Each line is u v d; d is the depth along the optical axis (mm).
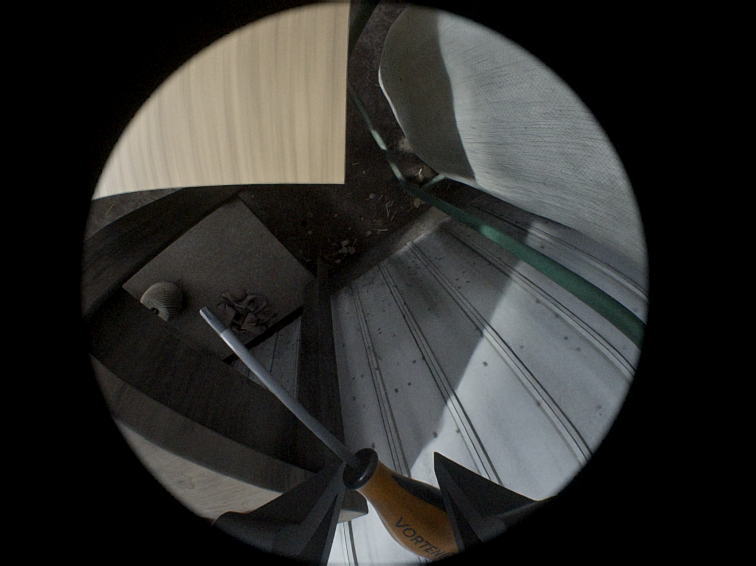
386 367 533
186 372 294
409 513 92
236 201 647
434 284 629
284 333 901
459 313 522
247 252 724
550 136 201
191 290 752
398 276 743
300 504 76
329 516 89
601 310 218
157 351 274
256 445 320
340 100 212
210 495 216
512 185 323
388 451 403
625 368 273
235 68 183
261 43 176
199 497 218
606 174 169
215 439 206
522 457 292
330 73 199
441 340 502
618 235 203
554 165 220
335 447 99
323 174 243
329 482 92
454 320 517
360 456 105
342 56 193
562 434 278
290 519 67
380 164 828
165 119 190
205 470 185
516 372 371
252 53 179
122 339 241
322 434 99
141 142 194
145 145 197
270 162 229
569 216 261
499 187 356
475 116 270
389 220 935
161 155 205
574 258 444
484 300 508
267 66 187
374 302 721
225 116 201
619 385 269
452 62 246
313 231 907
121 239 243
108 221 741
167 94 179
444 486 98
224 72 182
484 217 702
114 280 213
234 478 199
